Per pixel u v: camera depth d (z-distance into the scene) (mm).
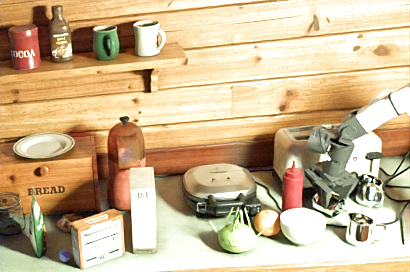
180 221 2103
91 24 2205
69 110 2341
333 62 2202
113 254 1958
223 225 2051
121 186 2164
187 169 2386
